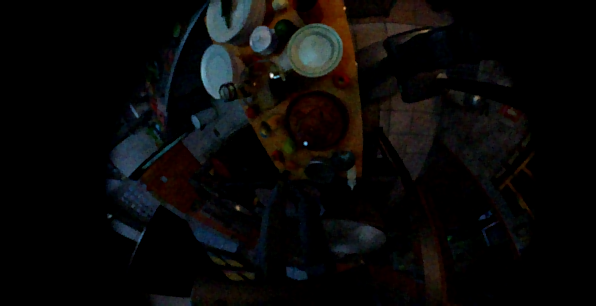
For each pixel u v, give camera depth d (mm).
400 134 1147
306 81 319
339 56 205
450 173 1303
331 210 779
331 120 356
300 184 901
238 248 4255
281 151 631
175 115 765
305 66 247
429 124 899
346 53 216
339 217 592
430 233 341
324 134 373
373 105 973
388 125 1108
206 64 130
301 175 726
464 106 352
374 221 612
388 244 2695
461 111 446
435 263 246
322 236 84
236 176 1336
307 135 308
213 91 223
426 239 333
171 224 696
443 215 1587
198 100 711
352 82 300
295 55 213
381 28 315
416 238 1422
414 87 278
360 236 434
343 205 759
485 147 295
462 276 1271
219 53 116
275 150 604
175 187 1629
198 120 866
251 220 2993
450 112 593
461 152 583
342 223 424
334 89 334
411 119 950
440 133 857
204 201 2978
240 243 4466
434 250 284
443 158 1157
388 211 2750
